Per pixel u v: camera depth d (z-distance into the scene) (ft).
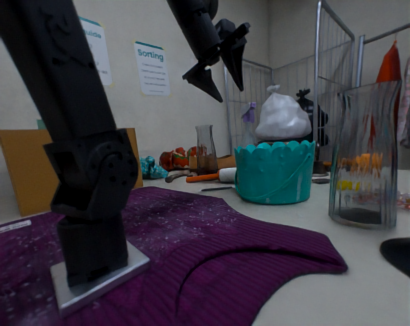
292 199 1.345
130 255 0.749
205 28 1.148
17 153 1.602
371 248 0.799
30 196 1.668
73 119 0.570
